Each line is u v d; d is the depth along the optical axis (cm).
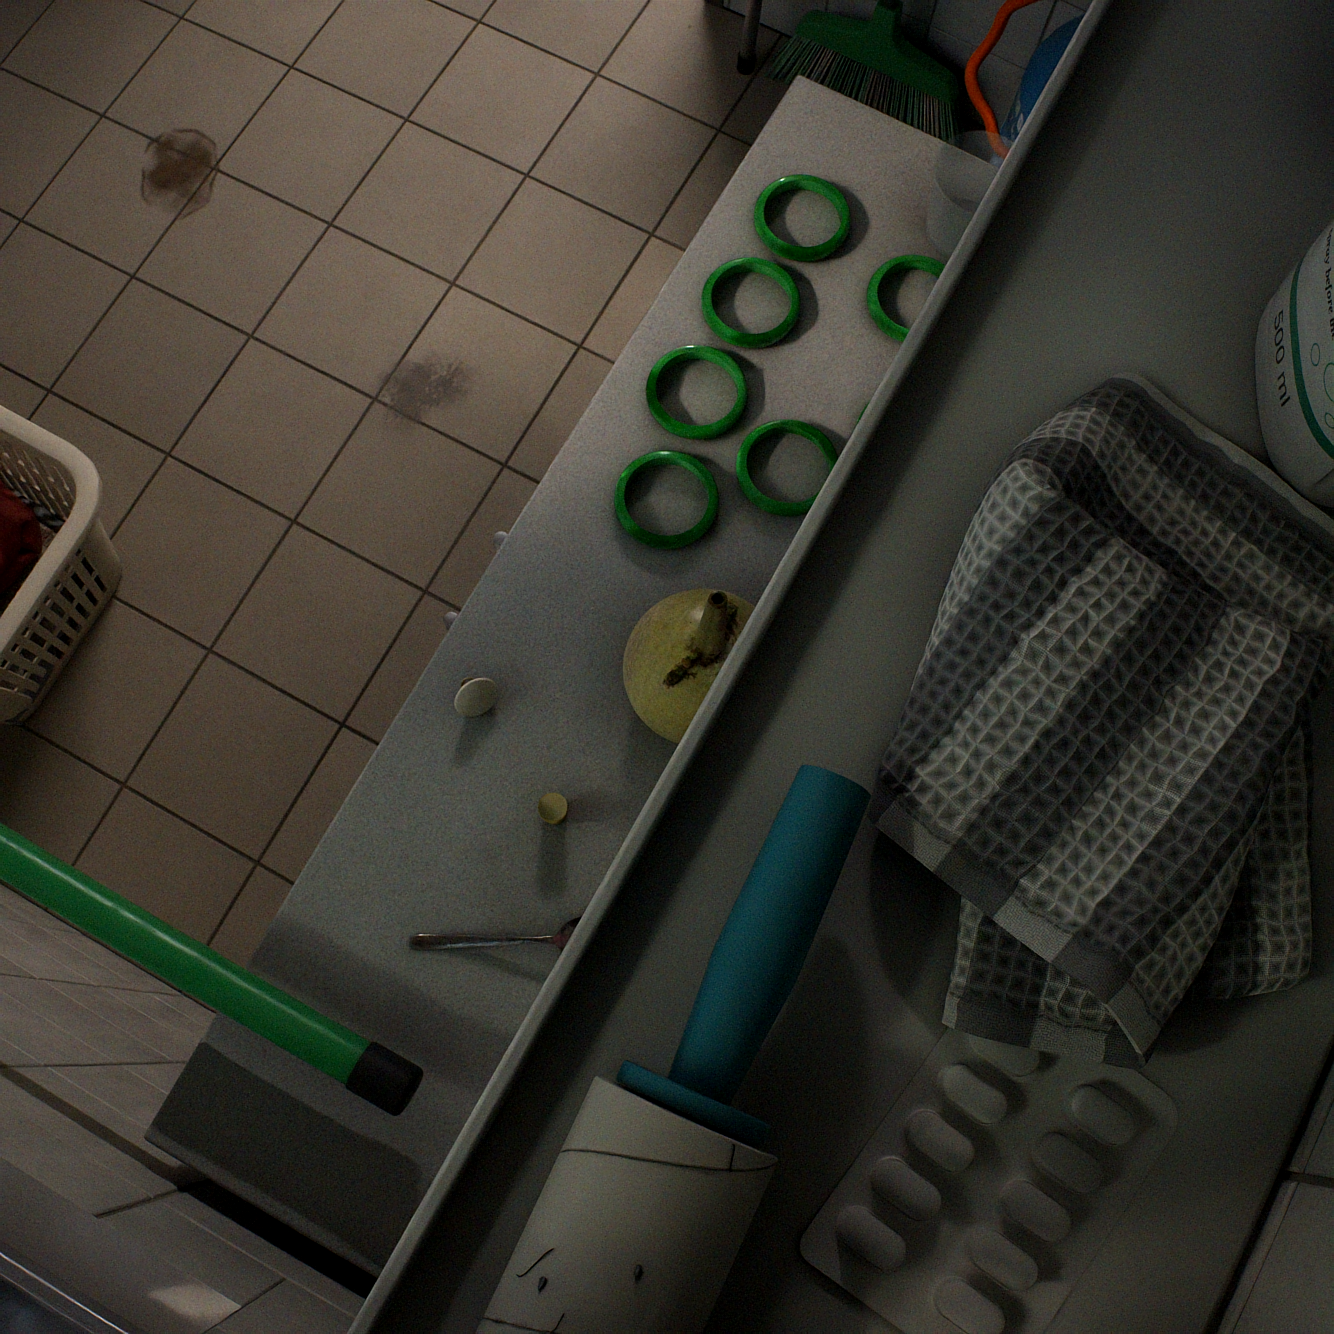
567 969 40.8
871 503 46.4
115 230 198.5
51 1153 78.2
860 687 44.7
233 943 173.1
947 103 195.3
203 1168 85.7
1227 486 46.3
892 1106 41.4
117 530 186.8
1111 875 40.2
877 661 45.0
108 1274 71.1
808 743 44.2
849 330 101.9
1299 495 46.1
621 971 42.2
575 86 206.6
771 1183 40.8
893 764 42.6
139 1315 70.6
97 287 196.0
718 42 209.4
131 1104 100.9
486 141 203.7
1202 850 39.5
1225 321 48.5
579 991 42.1
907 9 192.8
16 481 188.1
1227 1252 40.5
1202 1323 40.0
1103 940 39.2
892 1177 40.1
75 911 84.4
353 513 188.1
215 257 197.7
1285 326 45.2
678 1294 35.4
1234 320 48.6
